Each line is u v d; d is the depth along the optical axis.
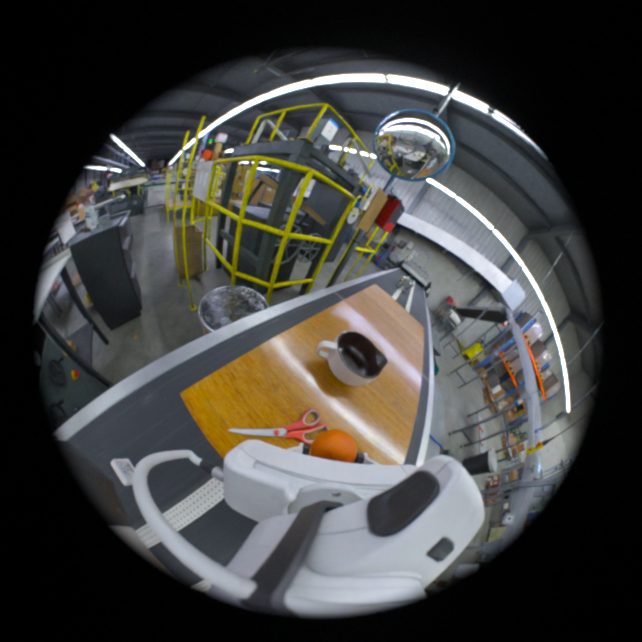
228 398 0.259
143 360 0.757
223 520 0.099
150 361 0.795
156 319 1.014
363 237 6.718
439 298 5.745
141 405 0.150
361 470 0.107
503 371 4.278
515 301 2.615
